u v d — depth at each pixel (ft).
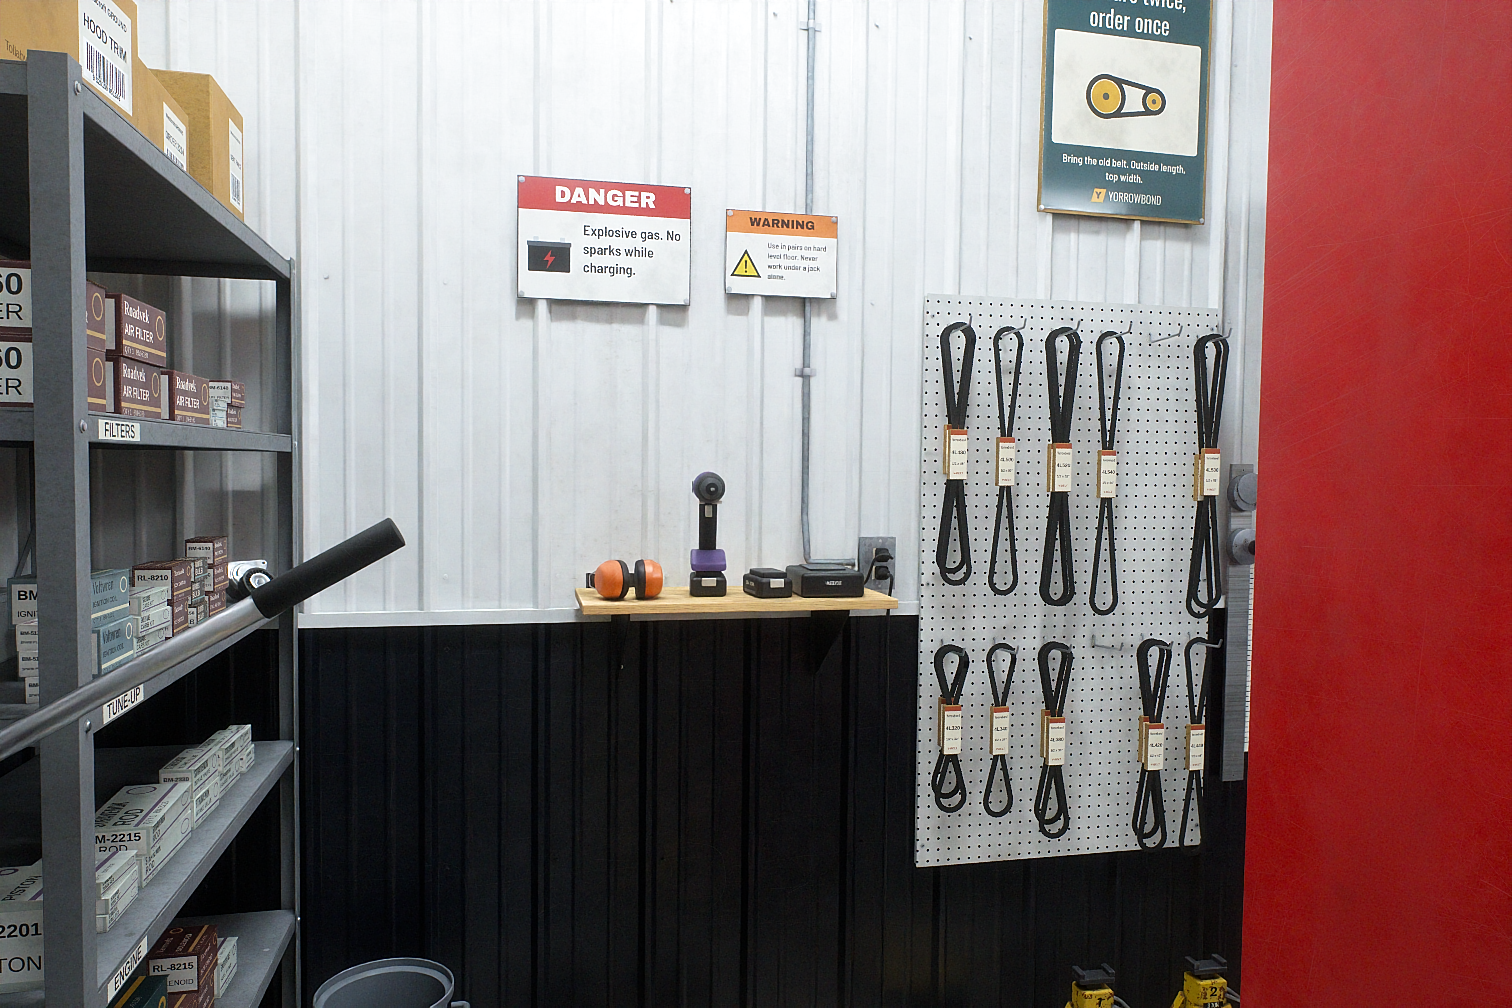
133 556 6.605
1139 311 7.983
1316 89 3.073
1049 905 8.187
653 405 7.242
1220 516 8.373
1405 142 2.765
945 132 7.698
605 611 6.348
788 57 7.406
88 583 3.433
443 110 6.901
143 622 4.347
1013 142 7.818
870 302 7.628
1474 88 2.566
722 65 7.294
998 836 7.918
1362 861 2.901
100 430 3.555
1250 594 8.373
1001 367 7.747
